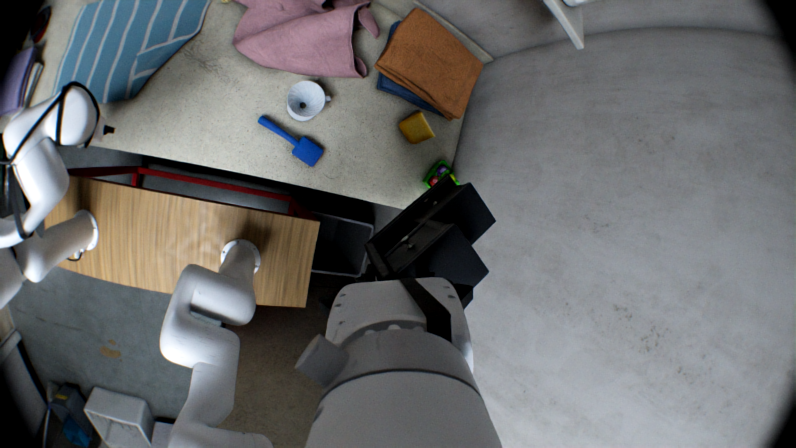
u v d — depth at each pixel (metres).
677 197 0.299
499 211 0.713
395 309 0.148
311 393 0.564
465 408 0.064
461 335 0.122
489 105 0.795
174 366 1.143
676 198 0.301
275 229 0.672
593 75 0.465
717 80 0.169
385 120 0.736
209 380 0.270
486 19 0.584
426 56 0.618
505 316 0.632
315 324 0.929
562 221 0.539
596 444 0.312
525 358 0.549
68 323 0.546
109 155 0.714
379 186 0.782
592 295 0.444
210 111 0.466
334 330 0.133
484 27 0.627
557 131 0.568
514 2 0.468
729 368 0.127
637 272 0.364
